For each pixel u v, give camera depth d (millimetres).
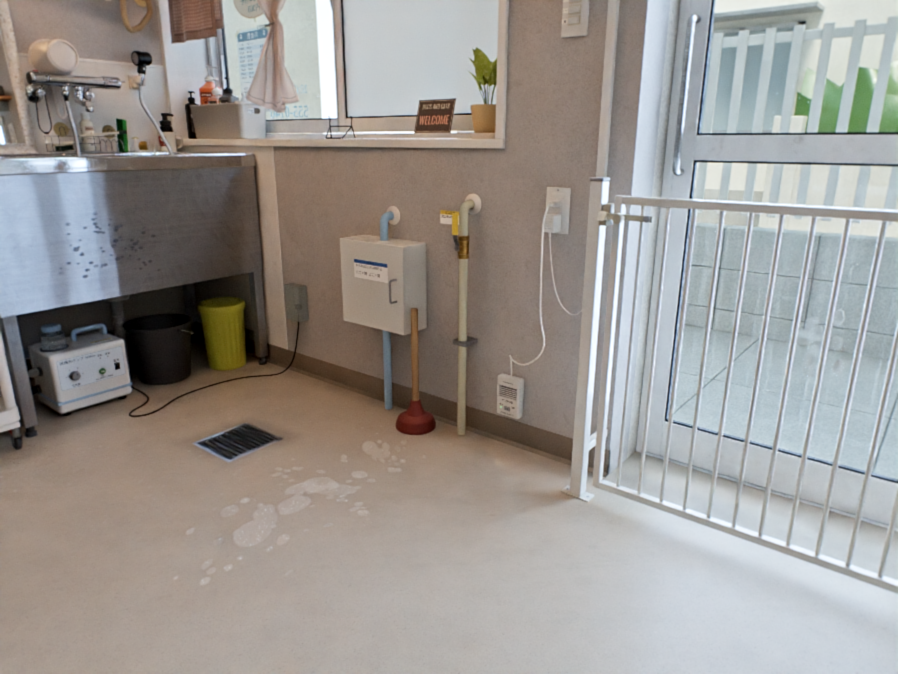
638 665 1148
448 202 1927
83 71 2470
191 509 1635
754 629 1232
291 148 2321
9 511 1623
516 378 1895
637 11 1461
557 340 1796
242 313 2611
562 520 1585
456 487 1735
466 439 2013
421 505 1650
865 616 1266
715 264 1340
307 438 2029
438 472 1813
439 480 1771
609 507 1641
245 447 1985
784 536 1521
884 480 1539
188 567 1411
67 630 1230
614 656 1168
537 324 1826
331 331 2415
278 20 2268
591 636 1215
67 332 2602
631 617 1263
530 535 1525
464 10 1975
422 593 1330
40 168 1897
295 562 1427
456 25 2005
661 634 1220
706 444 1794
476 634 1220
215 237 2389
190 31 2565
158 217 2206
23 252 1908
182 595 1324
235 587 1348
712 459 1793
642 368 1852
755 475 1728
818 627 1237
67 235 1993
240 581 1366
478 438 2019
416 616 1266
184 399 2322
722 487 1735
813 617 1263
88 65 2480
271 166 2417
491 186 1818
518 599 1313
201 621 1253
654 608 1287
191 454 1926
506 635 1217
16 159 1846
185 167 2243
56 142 2443
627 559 1438
